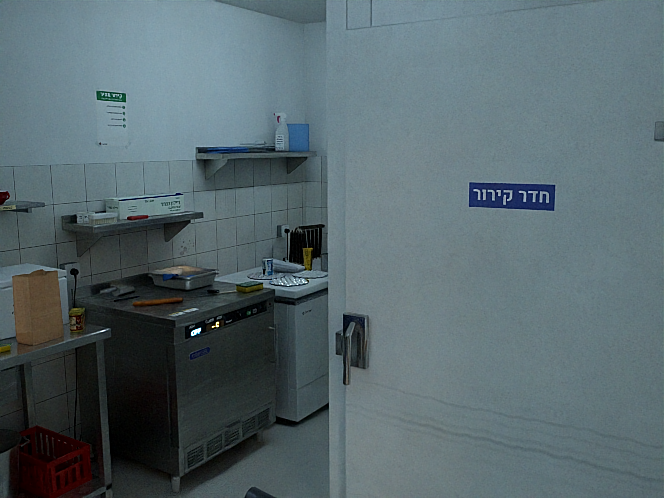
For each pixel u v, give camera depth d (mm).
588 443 1791
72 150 3393
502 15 1761
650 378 1683
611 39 1626
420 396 2054
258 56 4586
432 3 1952
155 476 3394
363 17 2081
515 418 1895
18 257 3187
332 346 2321
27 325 2645
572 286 1758
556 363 1809
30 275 2701
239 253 4581
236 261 4561
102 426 2918
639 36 1592
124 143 3669
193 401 3175
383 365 2113
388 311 2075
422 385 2045
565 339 1787
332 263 2273
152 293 3554
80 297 3444
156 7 3786
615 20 1615
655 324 1660
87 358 3409
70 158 3387
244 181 4565
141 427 3247
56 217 3345
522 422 1885
